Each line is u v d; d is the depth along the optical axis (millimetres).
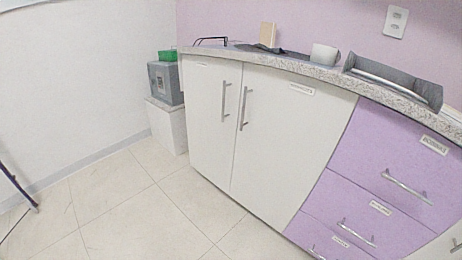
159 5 1012
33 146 817
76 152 1103
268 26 678
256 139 624
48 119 843
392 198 326
